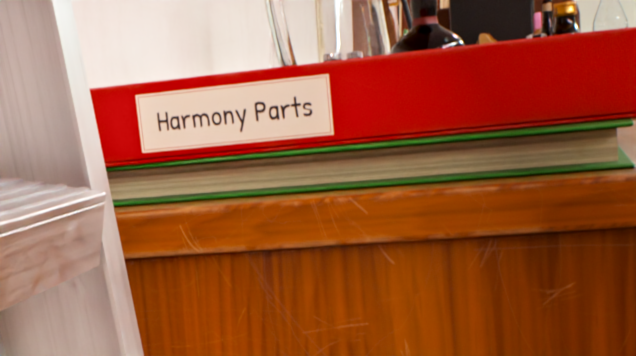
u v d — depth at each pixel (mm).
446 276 599
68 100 493
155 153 656
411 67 611
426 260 600
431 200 583
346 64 619
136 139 657
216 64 1361
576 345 586
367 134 625
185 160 654
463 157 626
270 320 630
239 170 665
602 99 591
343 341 620
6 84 520
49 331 541
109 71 1011
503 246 588
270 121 636
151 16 1132
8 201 441
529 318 591
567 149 610
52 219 442
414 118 617
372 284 611
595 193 560
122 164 663
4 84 520
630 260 572
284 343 630
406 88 614
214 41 1357
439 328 604
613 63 586
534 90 598
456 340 603
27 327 544
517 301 591
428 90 611
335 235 600
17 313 544
